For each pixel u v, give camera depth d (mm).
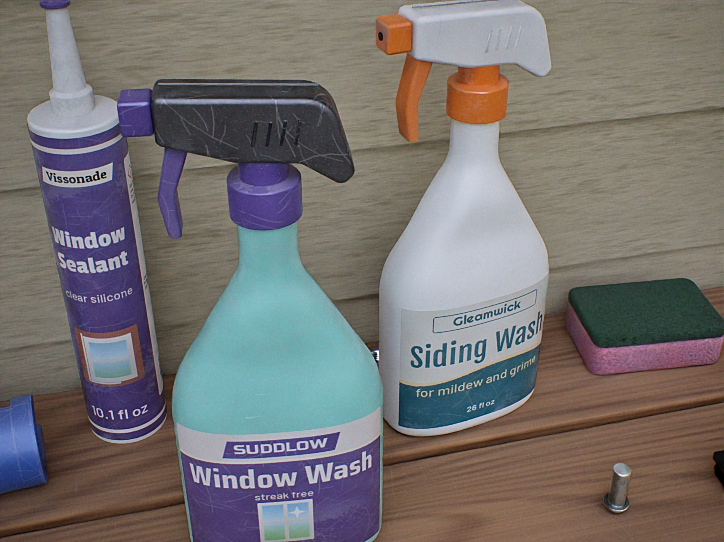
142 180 597
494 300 567
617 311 674
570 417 630
